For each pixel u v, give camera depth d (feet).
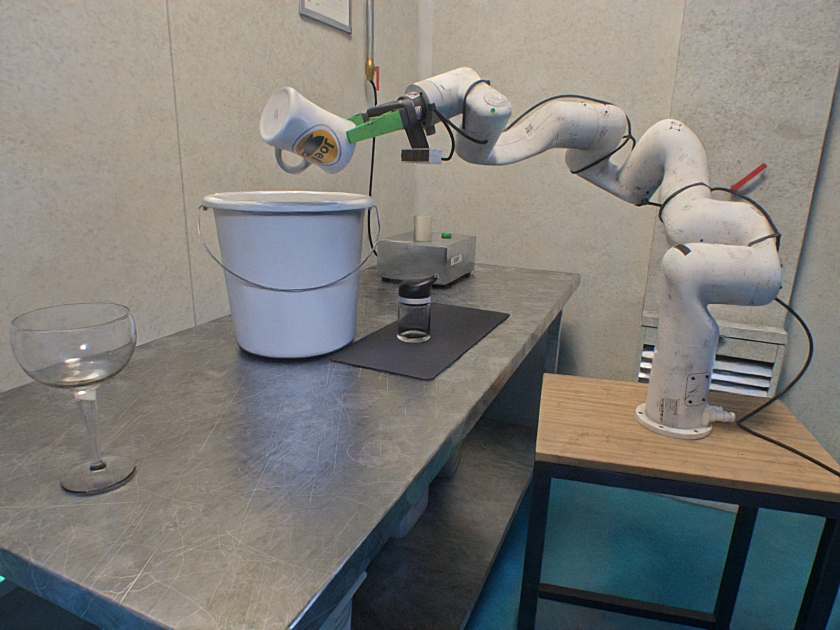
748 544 3.702
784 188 5.196
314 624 1.483
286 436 2.307
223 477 1.999
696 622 3.958
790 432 3.035
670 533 5.548
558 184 6.245
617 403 3.342
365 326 3.835
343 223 3.016
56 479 1.944
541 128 3.318
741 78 5.110
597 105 3.342
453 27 6.261
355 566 1.675
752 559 5.199
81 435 2.251
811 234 5.407
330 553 1.635
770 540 5.475
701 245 2.799
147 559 1.580
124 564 1.557
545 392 3.470
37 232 2.727
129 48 3.045
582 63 5.833
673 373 2.911
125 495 1.871
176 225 3.526
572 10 5.741
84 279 2.995
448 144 6.630
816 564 2.647
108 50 2.933
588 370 6.652
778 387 5.872
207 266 3.824
